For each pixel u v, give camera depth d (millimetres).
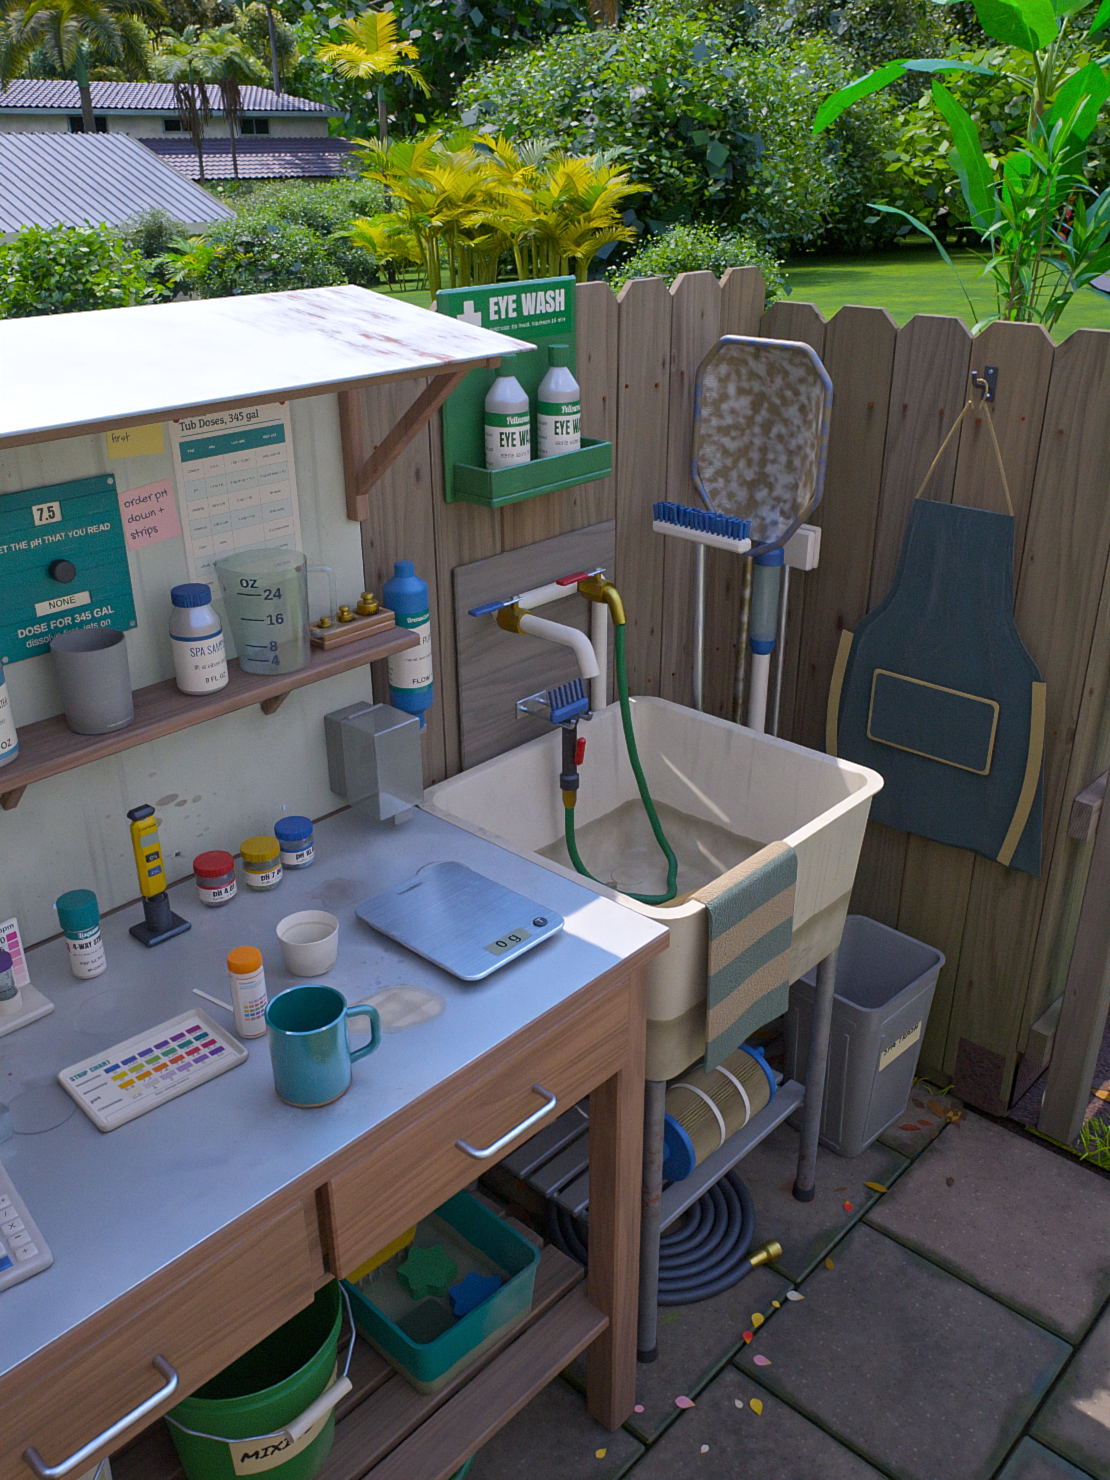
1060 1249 2225
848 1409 1948
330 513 1685
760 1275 2178
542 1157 2125
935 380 2114
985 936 2395
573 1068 1502
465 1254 1912
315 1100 1273
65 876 1547
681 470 2261
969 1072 2521
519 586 2014
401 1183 1320
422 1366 1666
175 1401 1164
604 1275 1789
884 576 2297
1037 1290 2147
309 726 1764
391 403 1736
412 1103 1290
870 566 2311
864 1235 2256
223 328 1380
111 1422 1112
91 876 1574
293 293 1555
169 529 1514
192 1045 1363
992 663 2161
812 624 2437
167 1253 1113
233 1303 1184
